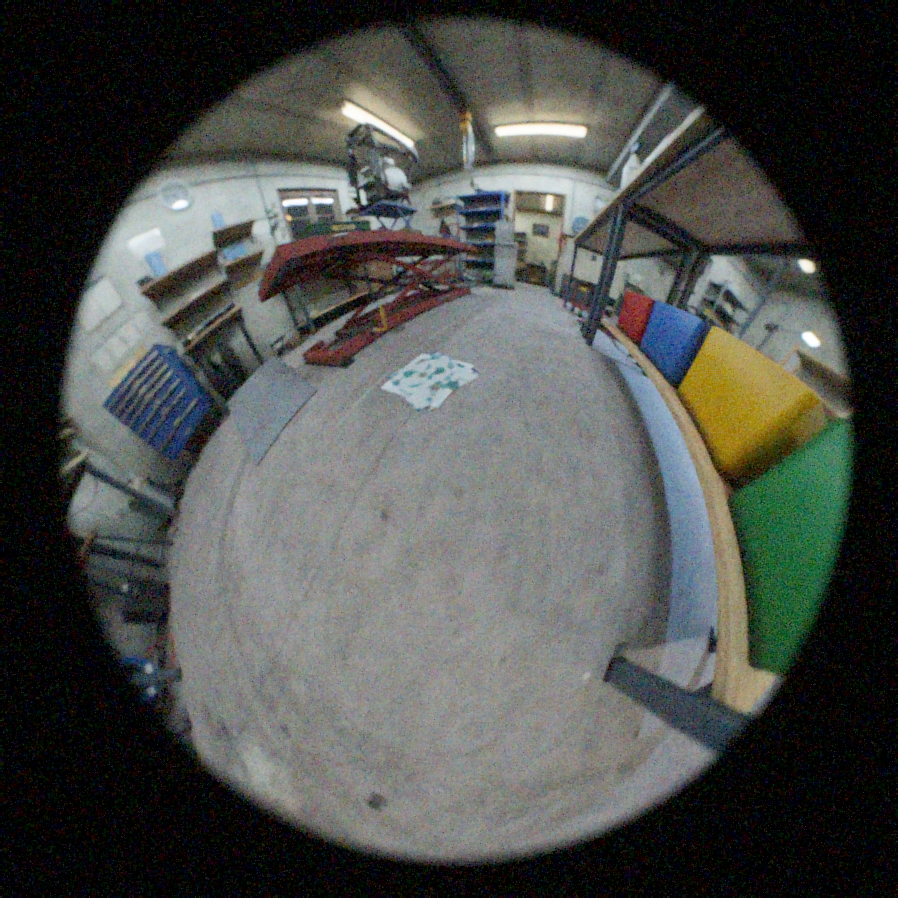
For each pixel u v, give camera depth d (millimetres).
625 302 383
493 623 159
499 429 364
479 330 716
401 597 186
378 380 502
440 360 537
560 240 1383
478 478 302
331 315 1802
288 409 442
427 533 249
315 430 393
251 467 317
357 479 306
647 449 301
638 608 100
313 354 659
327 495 282
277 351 1059
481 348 593
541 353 581
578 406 403
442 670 110
